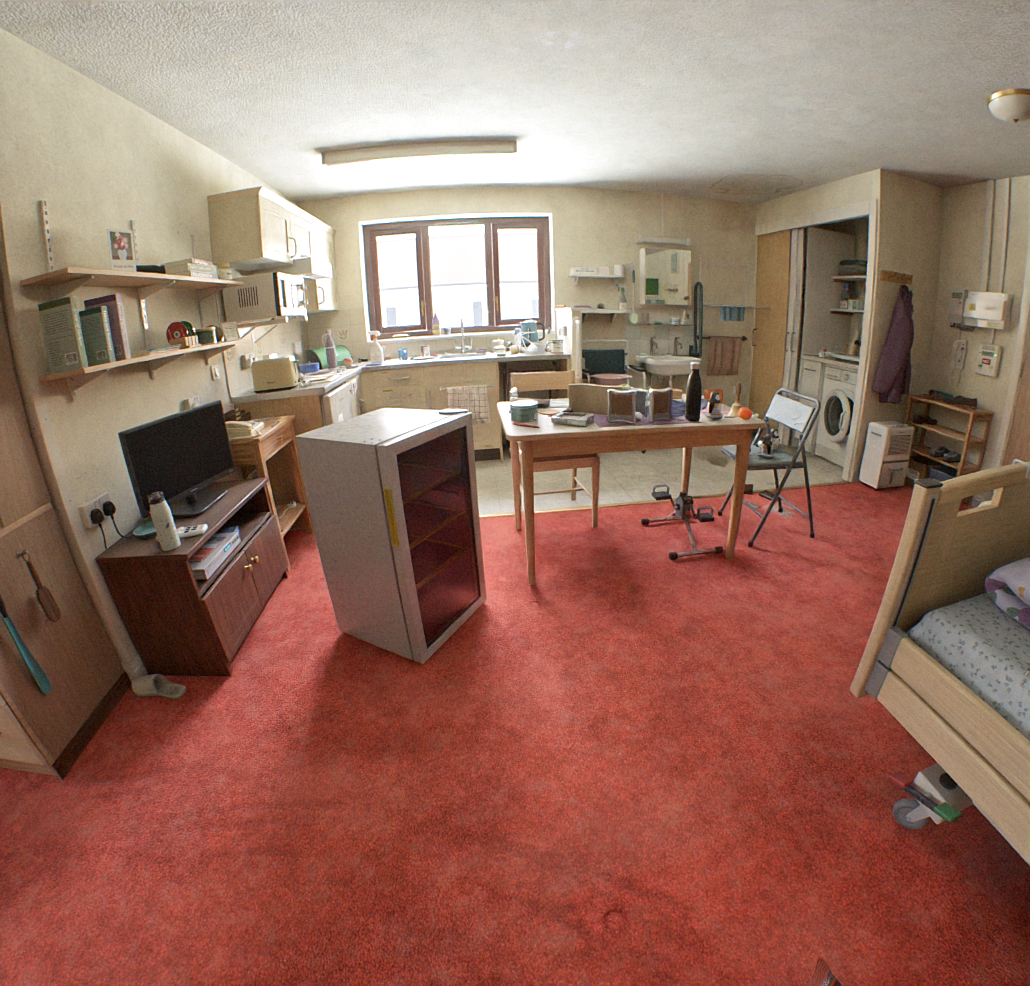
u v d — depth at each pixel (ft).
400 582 5.111
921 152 6.857
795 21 3.853
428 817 3.589
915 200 8.610
